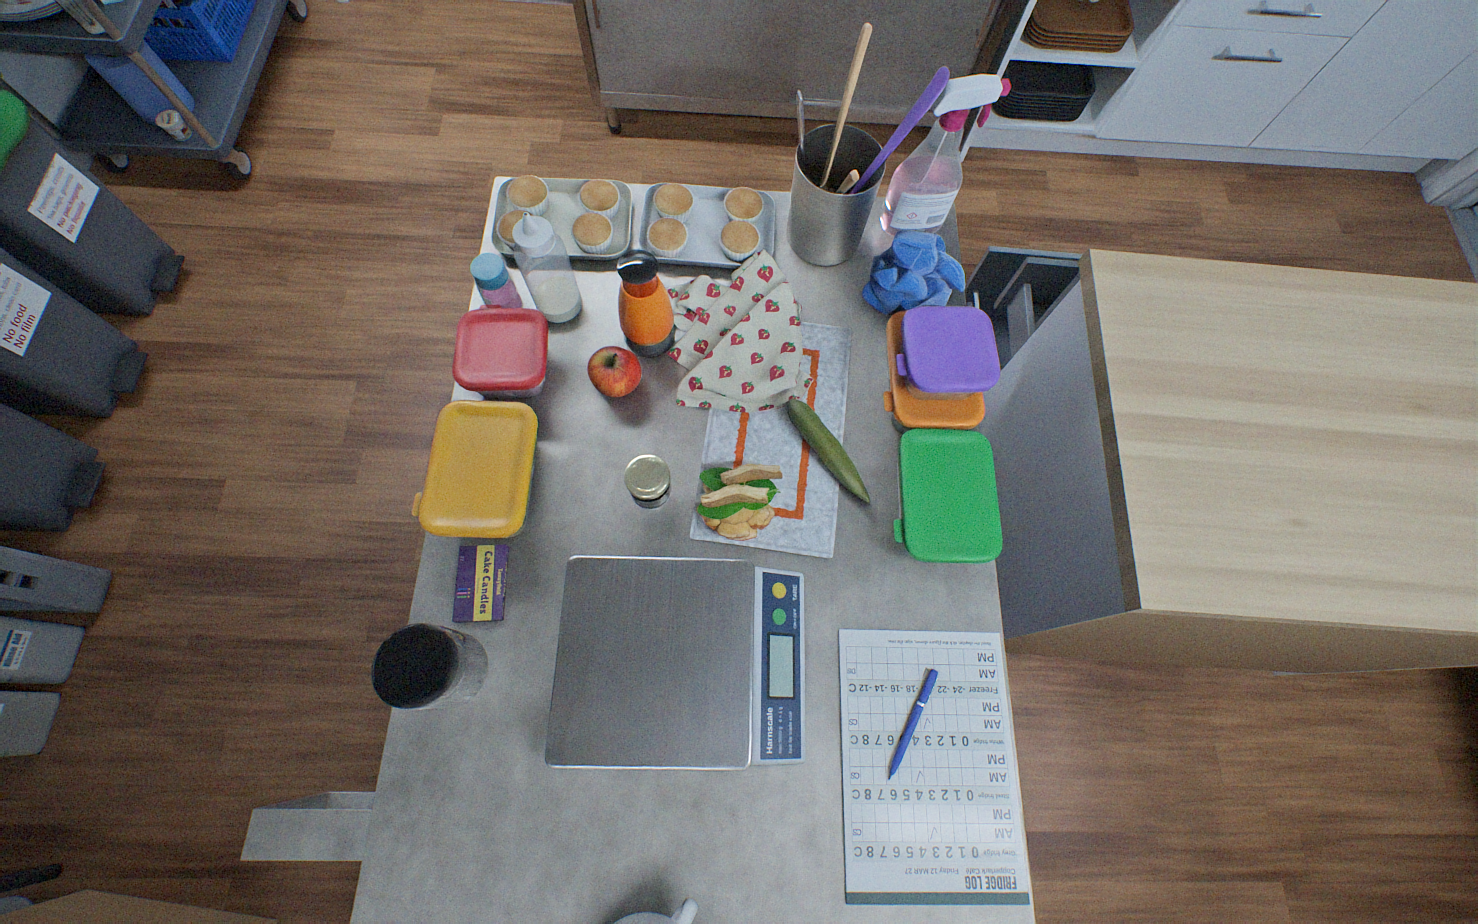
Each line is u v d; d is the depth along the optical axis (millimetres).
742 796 796
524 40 2424
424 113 2277
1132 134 2222
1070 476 1158
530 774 791
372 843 757
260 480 1800
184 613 1671
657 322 920
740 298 1027
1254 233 2307
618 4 1841
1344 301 1145
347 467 1827
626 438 948
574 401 963
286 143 2199
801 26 1917
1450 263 2312
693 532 902
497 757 796
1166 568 958
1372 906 1597
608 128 2302
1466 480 1037
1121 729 1705
